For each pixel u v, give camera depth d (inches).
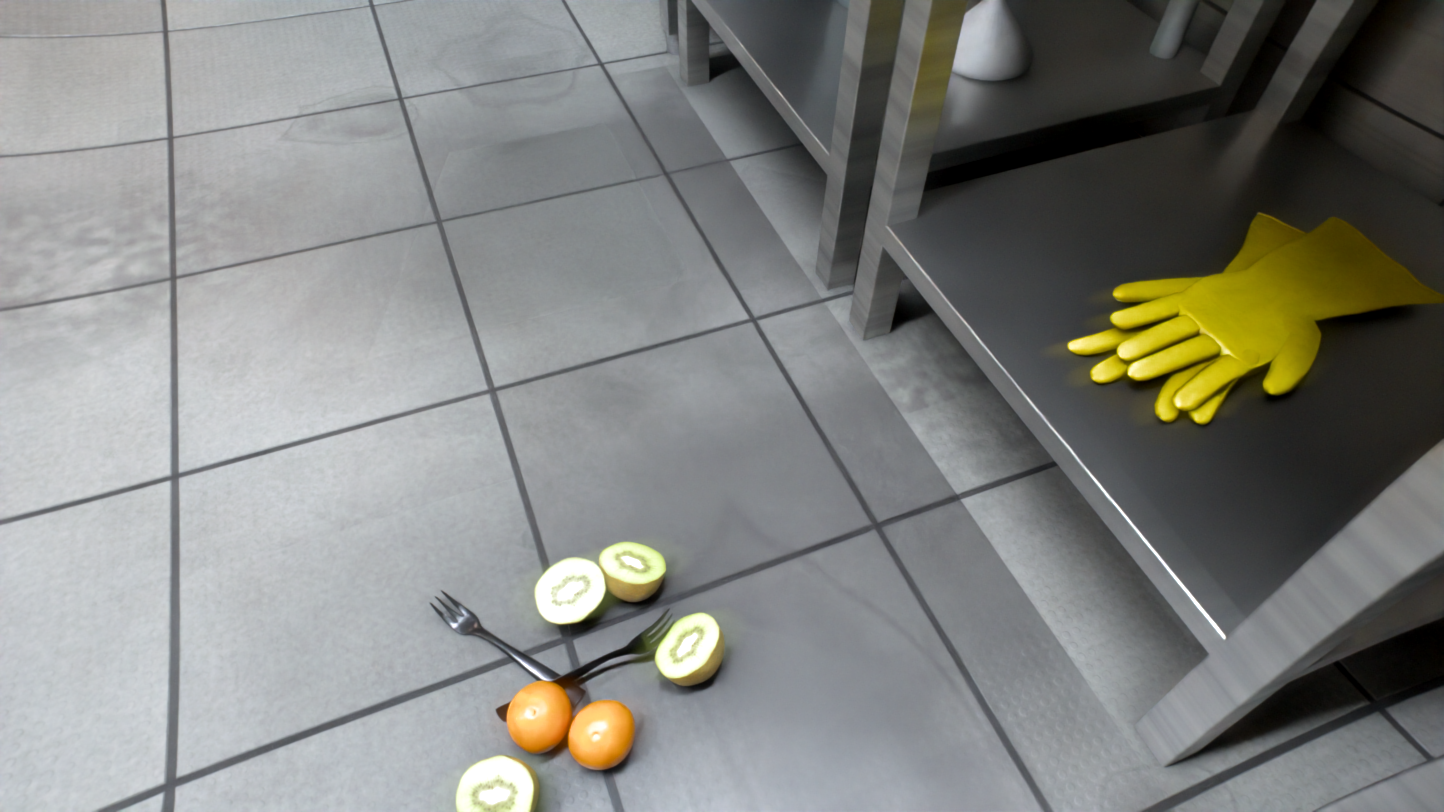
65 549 30.85
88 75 50.05
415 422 34.93
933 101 30.08
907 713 27.97
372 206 43.62
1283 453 27.10
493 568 30.83
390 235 42.25
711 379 36.93
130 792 25.89
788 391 36.63
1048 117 39.00
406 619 29.50
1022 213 34.48
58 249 40.75
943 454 34.74
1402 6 36.24
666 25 52.53
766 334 38.79
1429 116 36.28
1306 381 29.10
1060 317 30.71
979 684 28.67
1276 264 31.68
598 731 25.36
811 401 36.29
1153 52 42.87
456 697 27.85
